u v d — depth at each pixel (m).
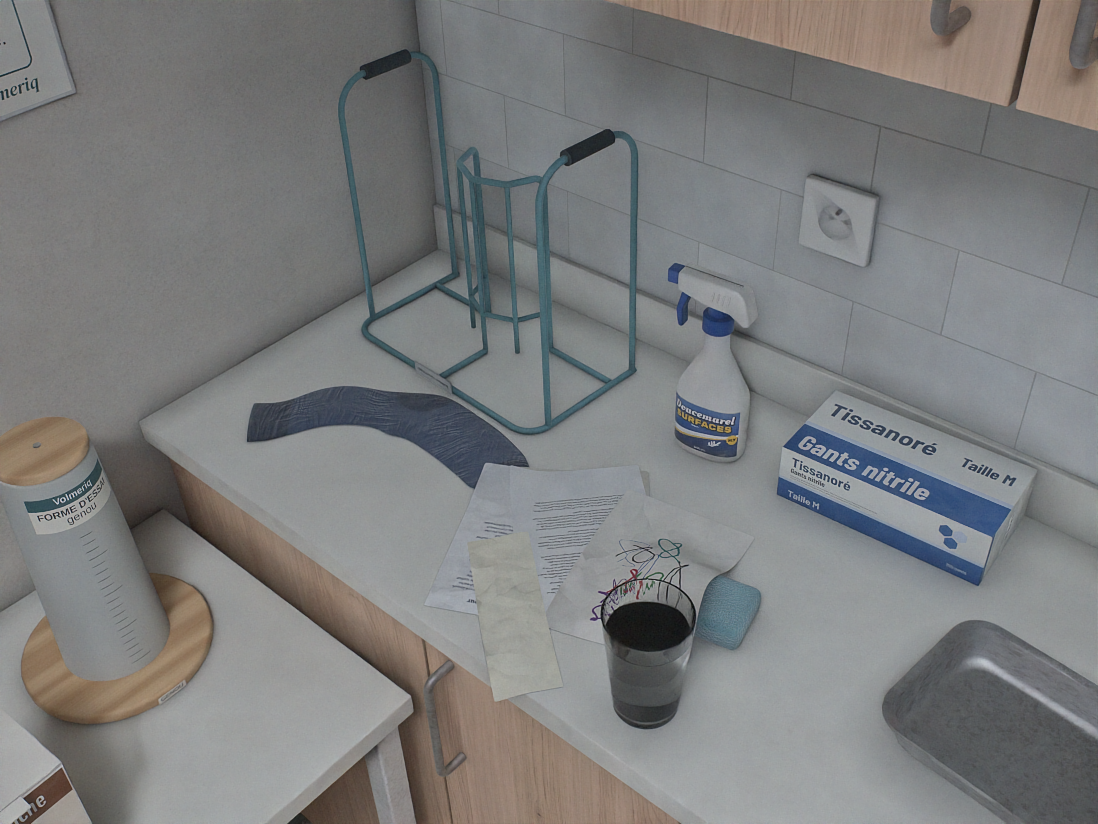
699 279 1.181
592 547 1.197
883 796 0.966
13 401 1.254
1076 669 1.059
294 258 1.479
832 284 1.241
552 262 1.520
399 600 1.153
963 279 1.131
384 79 1.474
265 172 1.389
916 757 0.984
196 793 1.151
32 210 1.183
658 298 1.431
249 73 1.316
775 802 0.965
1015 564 1.162
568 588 1.154
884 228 1.162
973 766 0.980
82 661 1.227
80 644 1.210
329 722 1.211
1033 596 1.129
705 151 1.267
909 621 1.110
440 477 1.293
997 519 1.117
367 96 1.464
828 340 1.284
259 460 1.327
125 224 1.272
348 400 1.400
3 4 1.073
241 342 1.468
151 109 1.240
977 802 0.958
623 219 1.404
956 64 0.699
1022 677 1.039
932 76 0.713
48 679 1.248
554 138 1.414
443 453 1.319
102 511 1.144
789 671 1.069
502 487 1.271
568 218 1.469
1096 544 1.172
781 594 1.142
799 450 1.205
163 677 1.245
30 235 1.192
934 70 0.710
